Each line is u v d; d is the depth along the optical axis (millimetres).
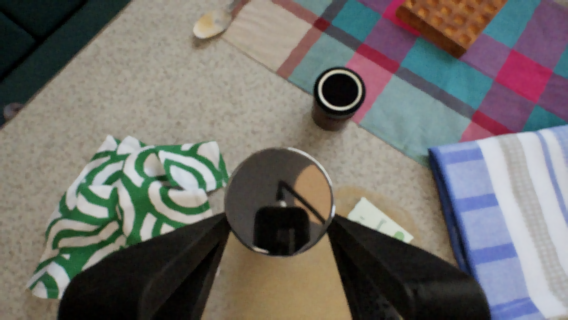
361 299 105
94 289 66
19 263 255
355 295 106
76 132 286
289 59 309
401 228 263
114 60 307
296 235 115
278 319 247
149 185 239
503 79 307
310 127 291
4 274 253
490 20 306
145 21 320
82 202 229
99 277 69
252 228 116
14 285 251
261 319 246
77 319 65
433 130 291
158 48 311
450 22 304
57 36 646
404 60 311
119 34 315
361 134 290
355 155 285
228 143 286
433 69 309
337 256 125
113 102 295
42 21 612
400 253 88
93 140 285
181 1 327
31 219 265
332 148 286
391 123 293
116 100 296
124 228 238
